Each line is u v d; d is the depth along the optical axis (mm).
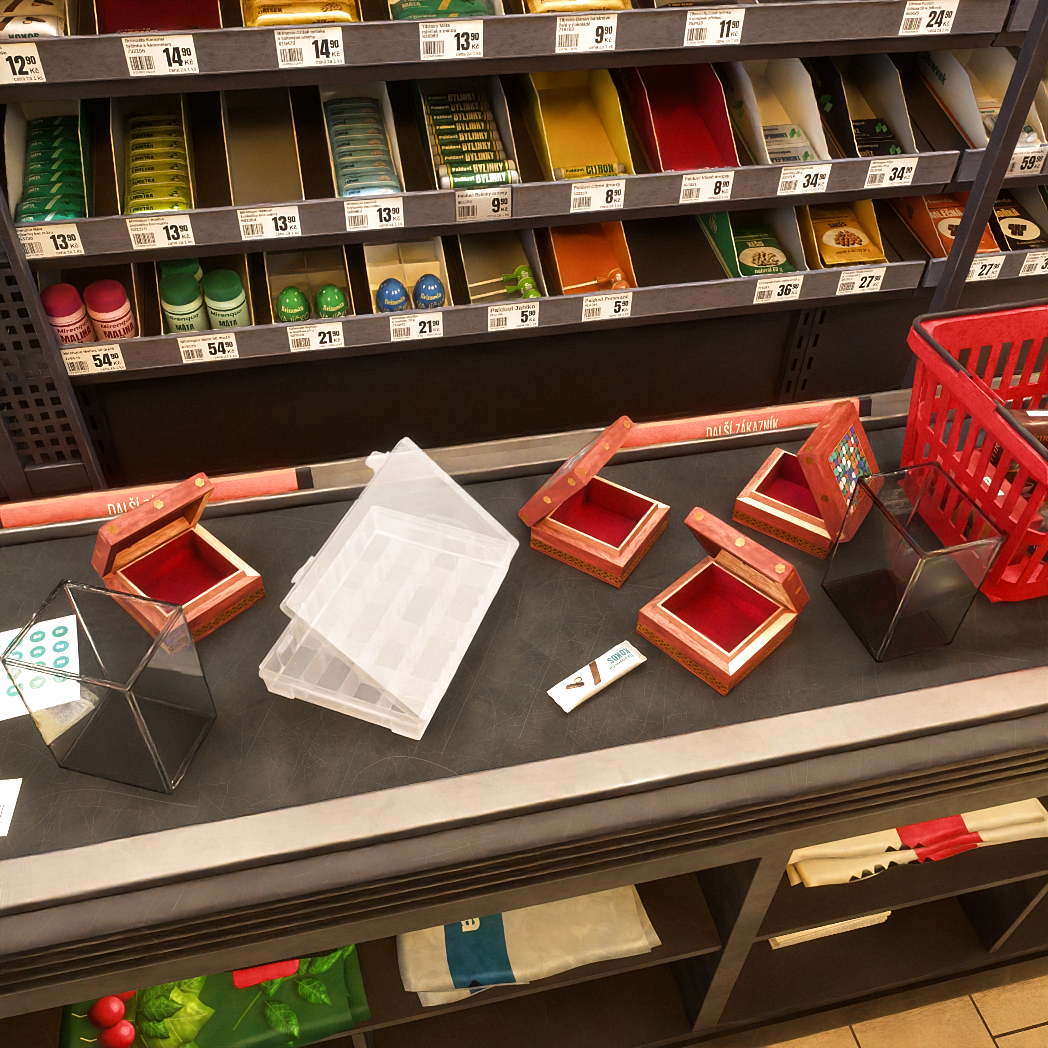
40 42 987
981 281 1491
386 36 1058
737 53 1172
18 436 1214
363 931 998
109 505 1226
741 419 1375
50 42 989
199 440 1676
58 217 1132
